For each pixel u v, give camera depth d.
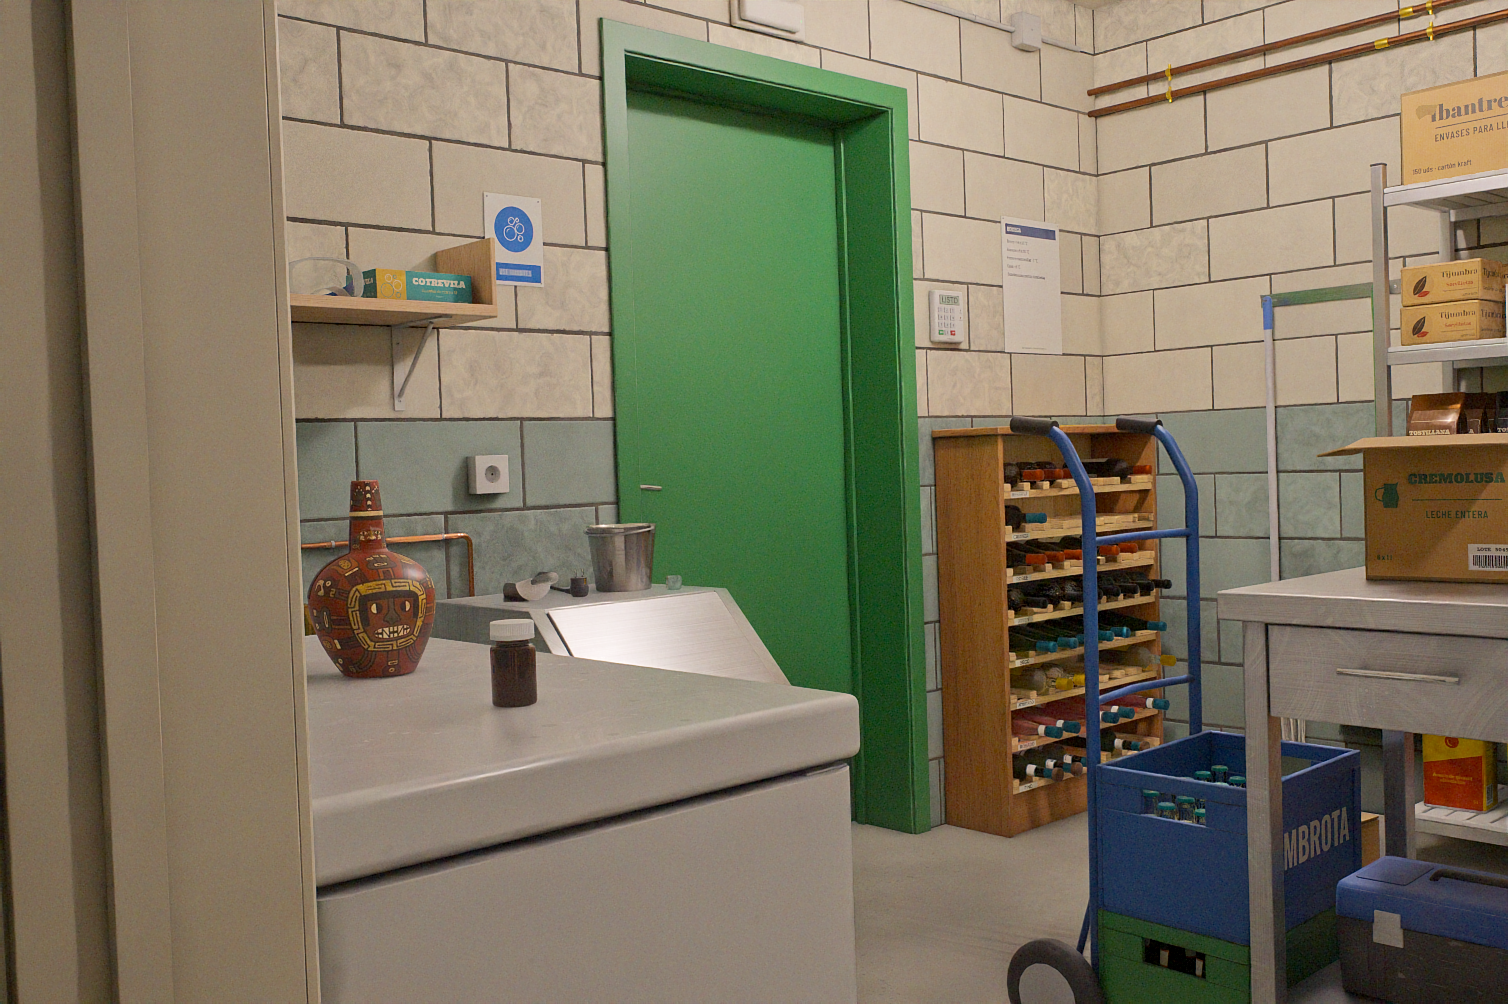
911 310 4.022
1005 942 3.116
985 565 3.979
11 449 0.706
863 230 4.070
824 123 4.057
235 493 0.783
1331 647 2.065
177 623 0.761
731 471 3.849
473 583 3.041
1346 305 4.078
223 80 0.780
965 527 4.026
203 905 0.770
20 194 0.709
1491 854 3.645
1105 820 2.477
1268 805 2.164
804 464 4.039
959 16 4.175
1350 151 4.049
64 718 0.723
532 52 3.169
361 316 2.745
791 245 4.007
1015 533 3.988
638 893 1.163
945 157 4.147
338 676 1.584
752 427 3.902
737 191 3.867
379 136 2.914
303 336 2.800
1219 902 2.324
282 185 0.809
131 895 0.733
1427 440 2.160
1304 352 4.177
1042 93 4.473
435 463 2.999
